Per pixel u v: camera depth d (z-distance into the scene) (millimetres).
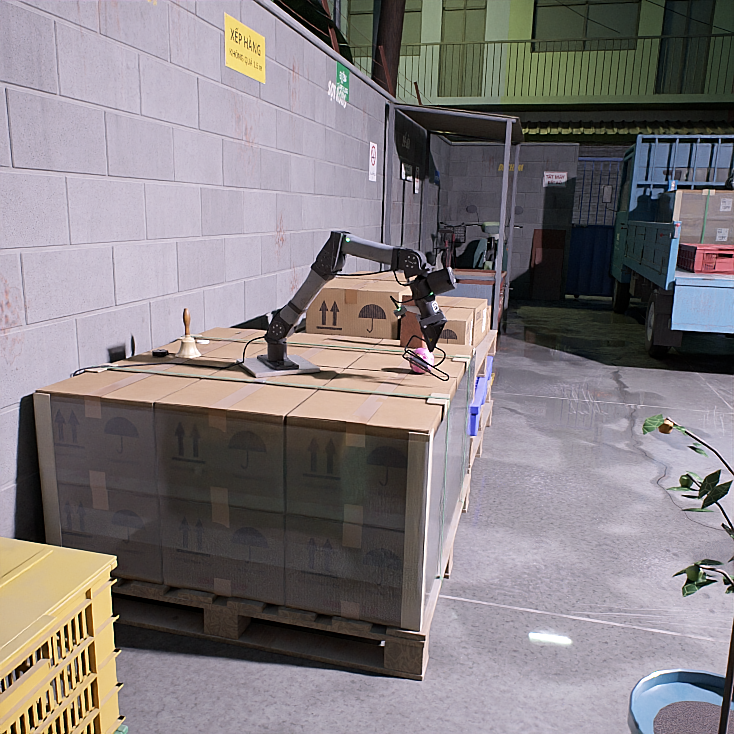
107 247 2125
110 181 2114
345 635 1865
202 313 2769
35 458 1895
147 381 1925
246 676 1692
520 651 1818
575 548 2388
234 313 3064
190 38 2506
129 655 1758
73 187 1951
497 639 1866
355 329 2829
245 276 3147
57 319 1936
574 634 1898
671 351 5955
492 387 4558
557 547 2391
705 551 2392
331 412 1675
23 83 1733
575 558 2318
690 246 5243
